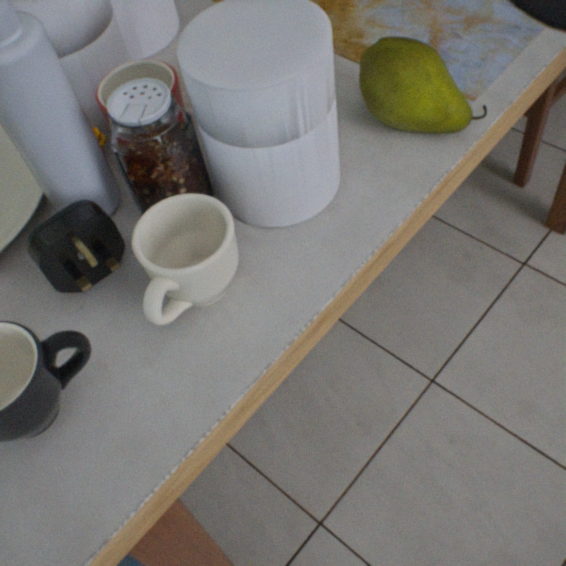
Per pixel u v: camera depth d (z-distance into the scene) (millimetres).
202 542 579
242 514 1090
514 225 1357
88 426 380
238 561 1049
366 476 1100
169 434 371
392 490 1082
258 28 376
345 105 509
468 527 1035
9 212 475
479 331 1228
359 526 1056
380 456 1117
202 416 375
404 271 1327
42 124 387
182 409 379
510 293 1266
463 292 1281
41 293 441
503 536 1021
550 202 1379
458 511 1050
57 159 410
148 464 362
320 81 368
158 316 369
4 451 378
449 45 533
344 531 1054
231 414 376
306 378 1217
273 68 354
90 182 437
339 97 515
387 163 469
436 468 1093
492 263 1311
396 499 1073
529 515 1033
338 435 1147
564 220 1292
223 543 1068
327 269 423
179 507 497
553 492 1049
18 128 388
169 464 361
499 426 1121
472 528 1033
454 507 1054
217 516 1094
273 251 436
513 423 1120
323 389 1200
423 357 1212
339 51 546
